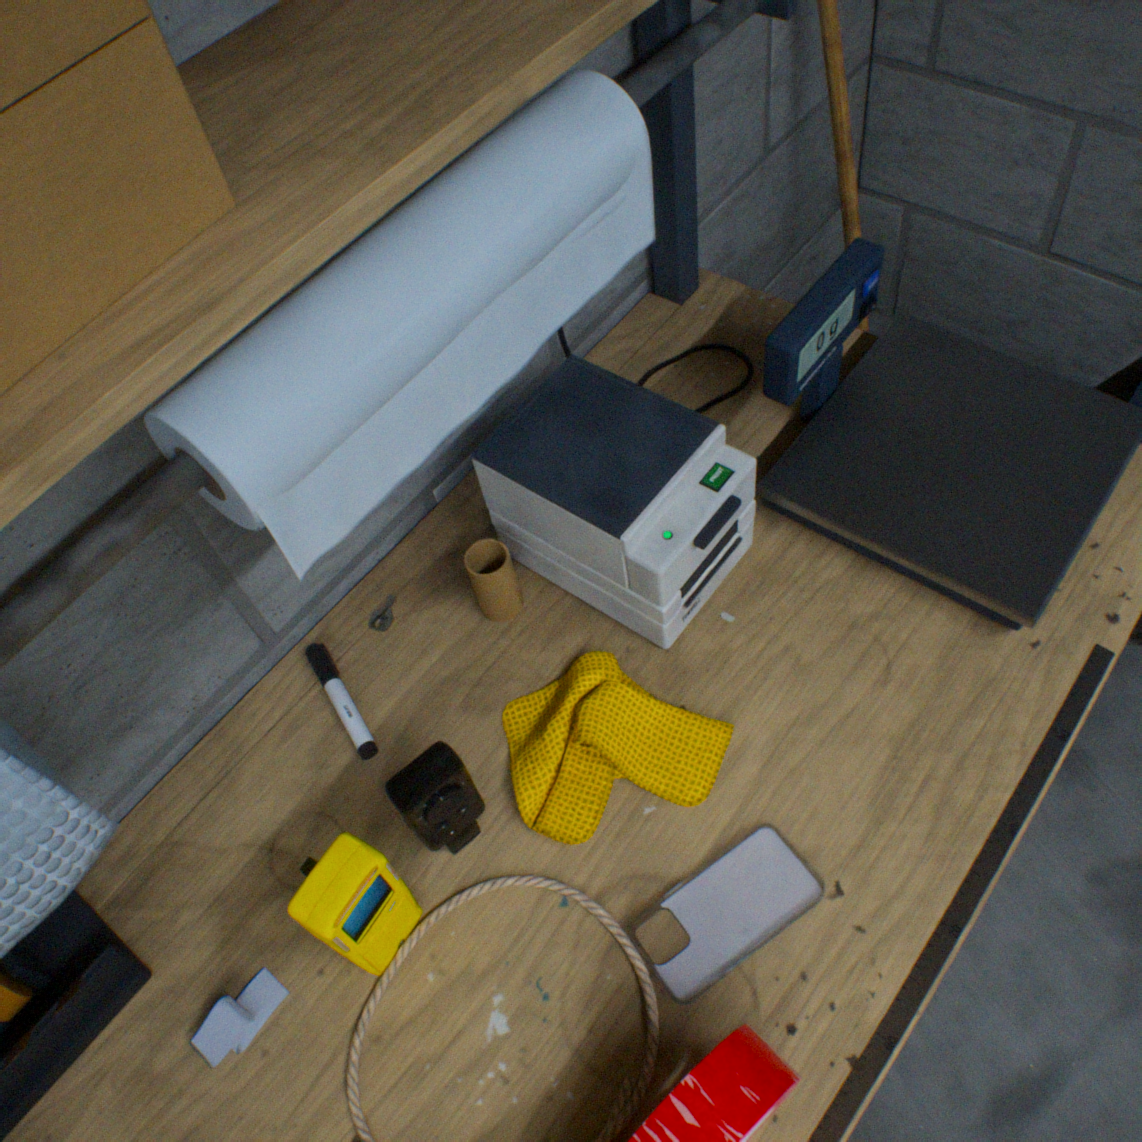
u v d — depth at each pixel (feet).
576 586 3.067
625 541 2.632
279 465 1.868
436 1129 2.344
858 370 3.331
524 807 2.713
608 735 2.718
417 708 3.001
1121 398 5.046
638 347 3.763
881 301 5.637
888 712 2.801
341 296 1.938
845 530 2.979
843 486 3.065
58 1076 2.485
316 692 3.079
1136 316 4.654
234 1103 2.428
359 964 2.442
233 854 2.810
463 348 2.148
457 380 2.184
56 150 1.236
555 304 2.356
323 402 1.898
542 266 2.244
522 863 2.689
